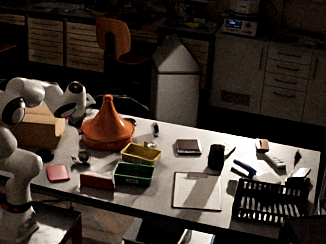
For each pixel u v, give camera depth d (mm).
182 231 3274
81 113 2595
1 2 5696
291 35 5134
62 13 5347
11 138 2225
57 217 2600
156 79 4658
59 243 2433
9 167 2343
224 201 2611
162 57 4649
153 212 2502
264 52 4957
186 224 2473
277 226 2445
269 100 5126
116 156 2938
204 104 5608
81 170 2790
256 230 2413
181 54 4561
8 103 2089
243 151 3064
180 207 2543
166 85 4661
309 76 4915
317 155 3065
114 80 5756
